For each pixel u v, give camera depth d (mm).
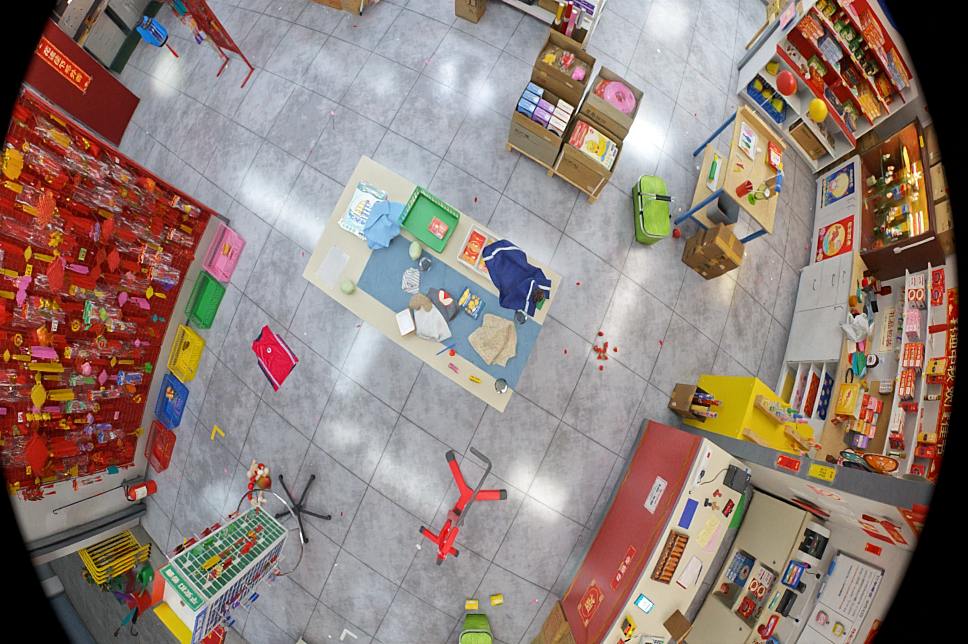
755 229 3001
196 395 2860
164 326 2571
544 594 2699
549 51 2426
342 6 3189
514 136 2818
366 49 3179
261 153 3081
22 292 979
